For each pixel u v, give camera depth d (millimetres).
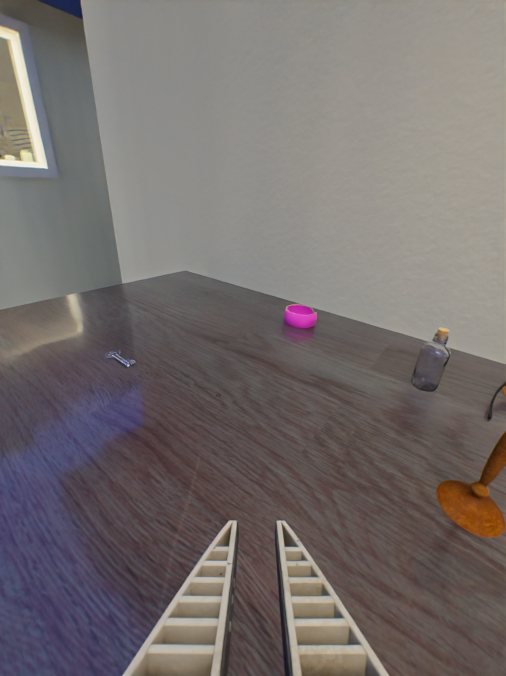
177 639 105
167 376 460
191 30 808
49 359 484
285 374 484
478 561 245
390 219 671
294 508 279
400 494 298
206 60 812
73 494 279
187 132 933
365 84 614
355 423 389
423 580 231
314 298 858
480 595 223
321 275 820
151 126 1017
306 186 762
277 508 278
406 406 426
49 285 2697
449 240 618
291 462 327
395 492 300
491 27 483
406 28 547
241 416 389
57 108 2344
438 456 345
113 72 1040
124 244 1361
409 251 670
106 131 1171
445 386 477
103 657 183
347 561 241
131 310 688
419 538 260
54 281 2720
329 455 339
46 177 2413
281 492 294
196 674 95
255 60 733
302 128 720
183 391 429
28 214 2410
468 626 206
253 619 204
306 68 670
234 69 773
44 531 248
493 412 424
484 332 634
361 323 694
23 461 308
